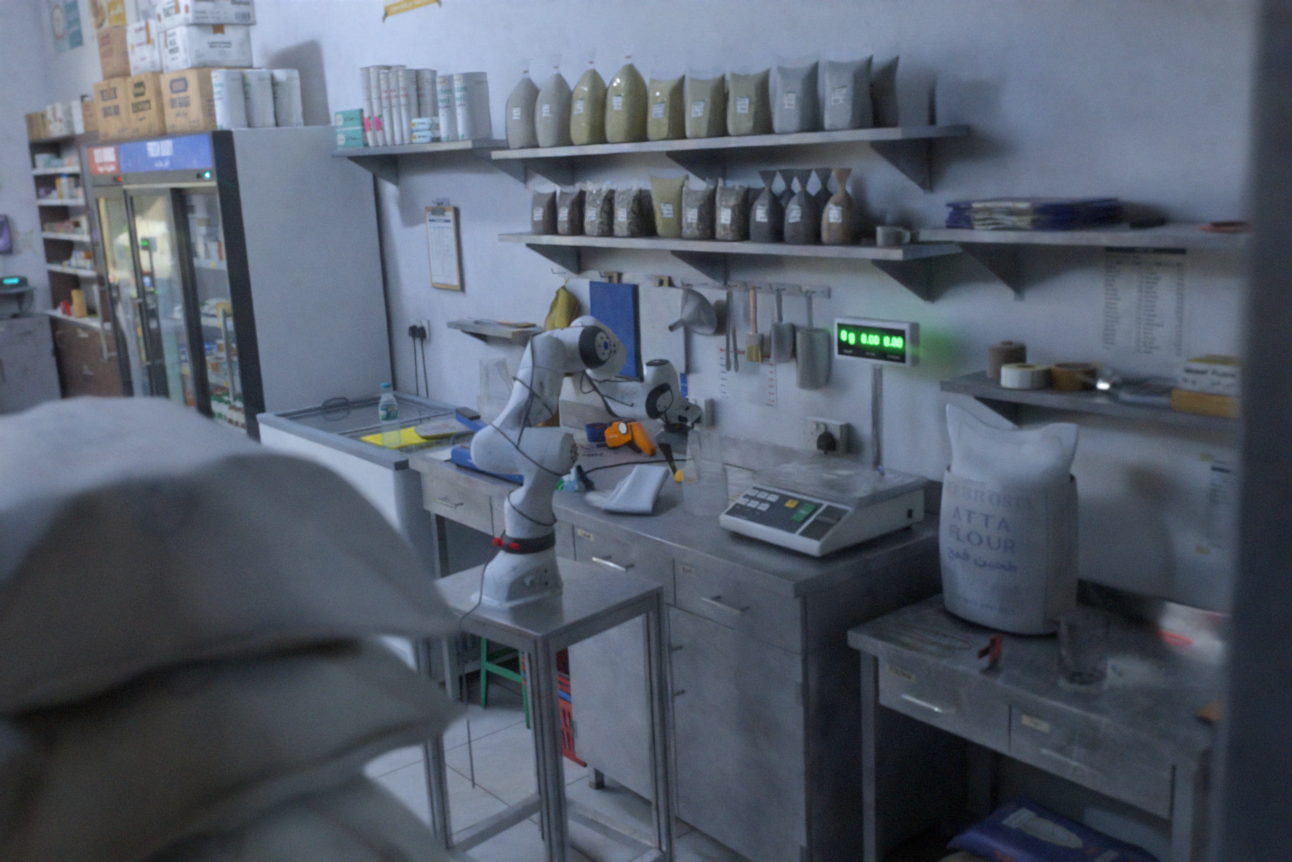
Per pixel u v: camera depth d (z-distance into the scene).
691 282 3.819
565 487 3.598
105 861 1.169
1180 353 2.627
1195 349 2.601
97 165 6.214
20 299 8.990
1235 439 0.822
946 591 2.859
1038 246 2.852
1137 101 2.607
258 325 5.057
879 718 2.851
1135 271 2.675
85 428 1.510
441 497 4.053
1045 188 2.812
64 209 9.106
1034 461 2.687
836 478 3.082
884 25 3.085
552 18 4.148
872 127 3.025
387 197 5.270
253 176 4.961
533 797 3.381
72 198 8.321
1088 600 2.882
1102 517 2.842
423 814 3.597
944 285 3.078
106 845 1.180
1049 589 2.678
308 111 5.726
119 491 1.242
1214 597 2.662
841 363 3.394
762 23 3.406
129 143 5.637
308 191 5.109
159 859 1.294
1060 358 2.857
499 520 3.784
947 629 2.789
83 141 7.773
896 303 3.207
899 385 3.246
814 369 3.412
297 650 1.347
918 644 2.715
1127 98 2.623
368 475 4.320
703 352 3.837
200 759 1.247
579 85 3.776
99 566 1.181
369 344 5.370
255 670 1.321
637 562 3.257
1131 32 2.591
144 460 1.324
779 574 2.812
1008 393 2.743
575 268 4.260
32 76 8.892
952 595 2.833
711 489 3.537
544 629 2.724
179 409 1.657
